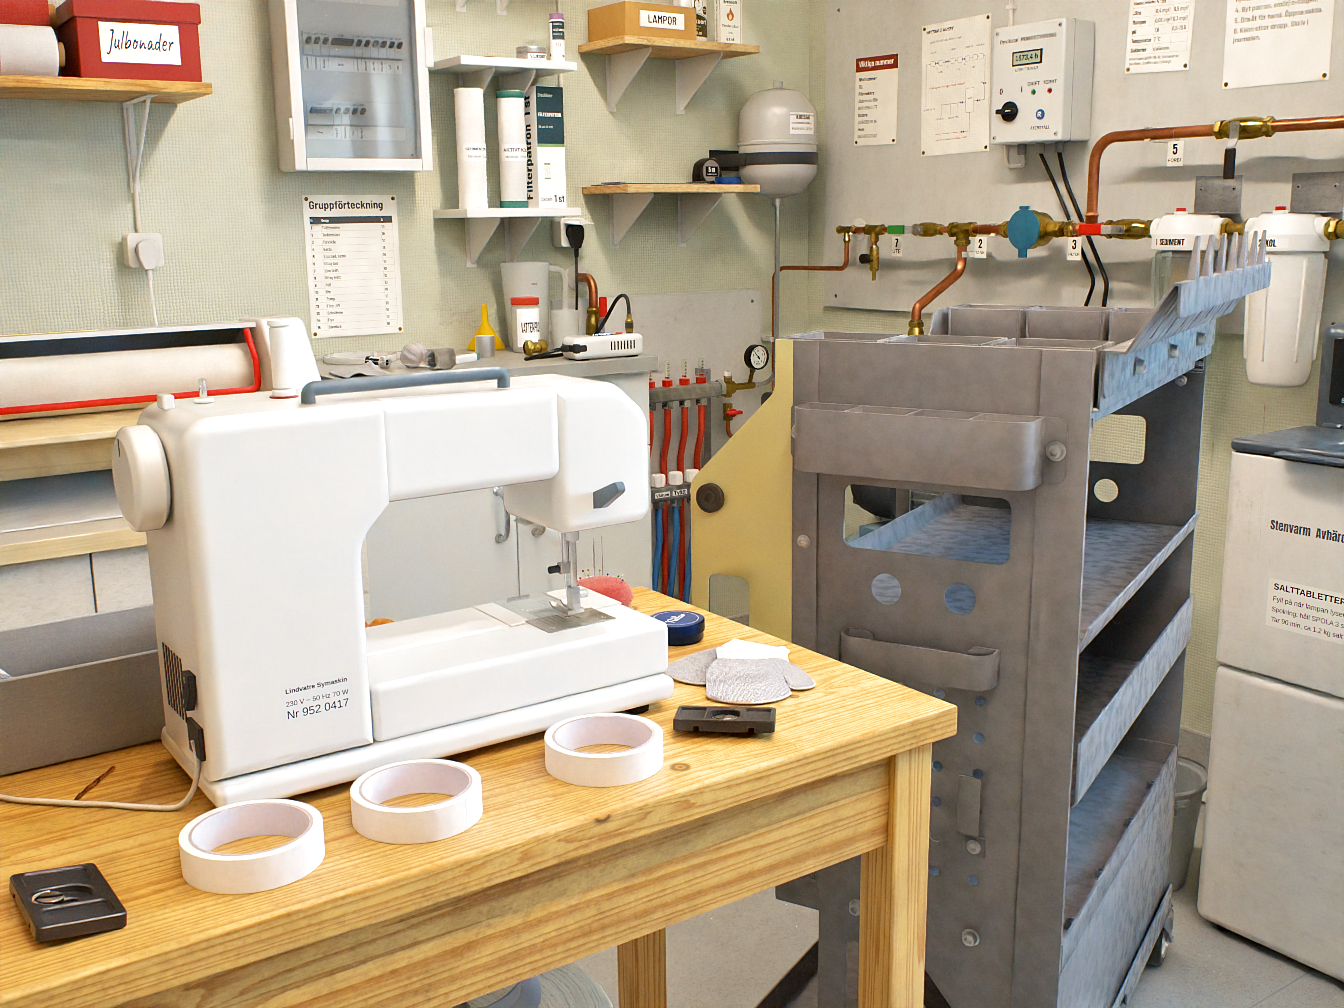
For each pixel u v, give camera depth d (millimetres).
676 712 1119
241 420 913
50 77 2254
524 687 1083
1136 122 2669
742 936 2194
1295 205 2417
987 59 2954
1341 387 2092
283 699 960
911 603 1435
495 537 2663
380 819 916
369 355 2862
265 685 950
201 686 935
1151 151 2650
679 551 3431
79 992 761
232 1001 836
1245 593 2042
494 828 939
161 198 2601
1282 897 2057
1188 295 1272
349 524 967
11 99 2422
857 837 1142
